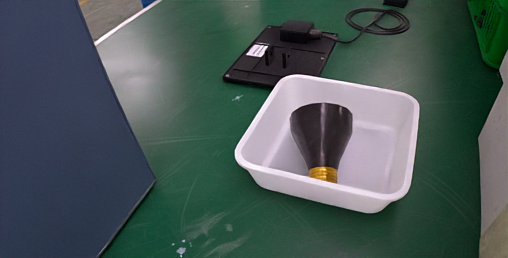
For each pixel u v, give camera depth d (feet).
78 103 0.738
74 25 0.669
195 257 0.922
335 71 1.549
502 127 0.912
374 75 1.507
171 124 1.358
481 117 1.248
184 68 1.664
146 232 0.992
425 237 0.900
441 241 0.882
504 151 0.854
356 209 0.966
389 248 0.890
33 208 0.666
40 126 0.651
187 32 1.965
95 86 0.776
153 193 1.105
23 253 0.650
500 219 0.758
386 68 1.543
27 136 0.624
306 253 0.908
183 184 1.126
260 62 1.596
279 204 1.040
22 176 0.628
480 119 1.240
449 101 1.336
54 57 0.644
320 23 1.928
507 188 0.768
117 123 0.880
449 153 1.127
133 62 1.758
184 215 1.033
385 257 0.871
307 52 1.635
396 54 1.631
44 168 0.681
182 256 0.926
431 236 0.899
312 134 1.030
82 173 0.795
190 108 1.424
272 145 1.203
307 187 0.952
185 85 1.553
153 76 1.635
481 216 0.907
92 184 0.836
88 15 8.837
